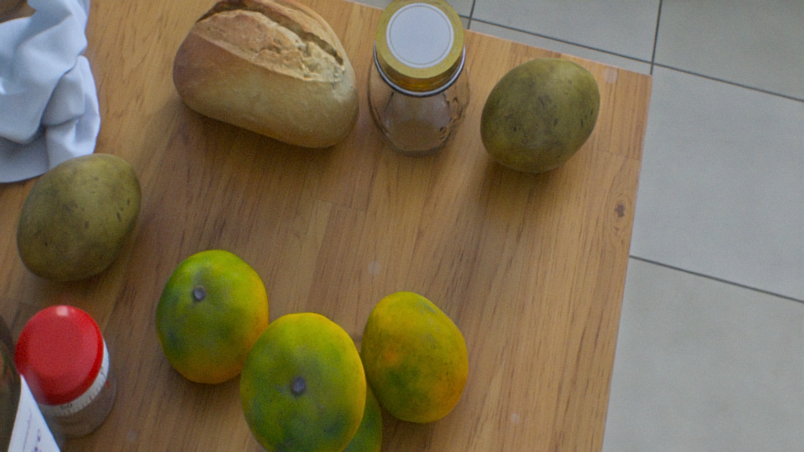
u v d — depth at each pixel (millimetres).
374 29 1015
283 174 953
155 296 906
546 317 904
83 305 902
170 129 969
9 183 945
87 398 824
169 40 1007
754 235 2000
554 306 908
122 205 879
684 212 2016
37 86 926
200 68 916
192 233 929
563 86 909
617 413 1862
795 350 1913
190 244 925
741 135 2084
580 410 873
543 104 902
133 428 861
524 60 1004
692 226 2005
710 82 2130
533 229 936
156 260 919
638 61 2147
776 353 1910
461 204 944
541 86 905
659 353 1906
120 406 868
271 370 743
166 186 947
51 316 828
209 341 830
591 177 957
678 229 2002
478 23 2176
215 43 913
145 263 917
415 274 918
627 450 1837
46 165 952
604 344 896
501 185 952
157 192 944
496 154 923
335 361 748
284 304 905
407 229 934
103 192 869
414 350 807
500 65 1001
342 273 917
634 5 2200
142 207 938
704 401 1873
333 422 743
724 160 2061
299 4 936
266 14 927
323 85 913
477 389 879
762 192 2036
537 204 945
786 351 1911
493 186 952
